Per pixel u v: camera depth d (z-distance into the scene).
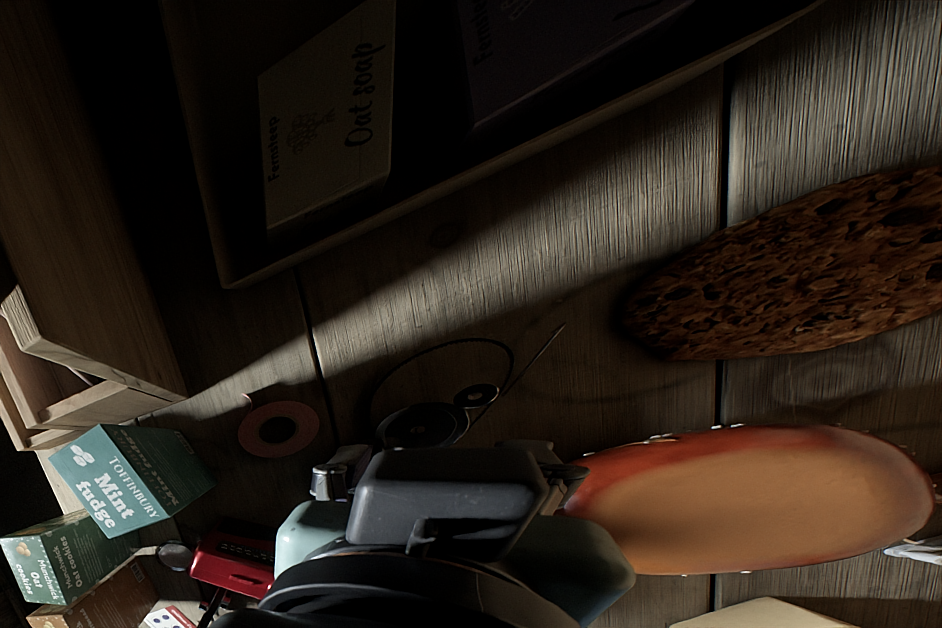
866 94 0.117
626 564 0.052
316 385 0.225
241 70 0.183
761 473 0.130
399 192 0.174
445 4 0.133
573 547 0.056
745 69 0.124
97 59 0.211
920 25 0.109
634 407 0.167
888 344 0.132
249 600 0.316
